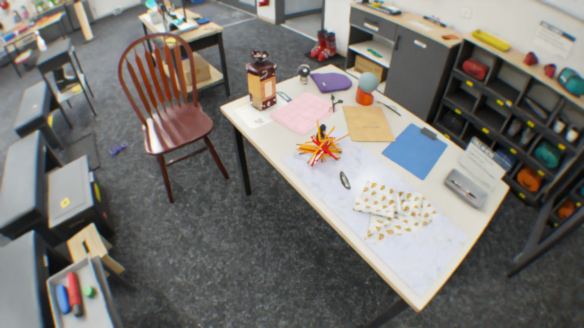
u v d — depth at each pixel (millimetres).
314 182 1098
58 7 4754
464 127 2114
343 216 991
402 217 977
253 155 2241
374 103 1469
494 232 1695
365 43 2815
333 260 1638
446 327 1290
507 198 1897
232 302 1456
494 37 1711
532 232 1569
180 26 2071
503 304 1327
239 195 1975
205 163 2186
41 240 1207
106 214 1695
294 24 4323
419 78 2210
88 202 1449
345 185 1082
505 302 1333
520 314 1259
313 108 1424
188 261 1622
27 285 940
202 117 1861
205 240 1728
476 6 1779
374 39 2884
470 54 2002
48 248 1259
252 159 2211
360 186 1082
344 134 1288
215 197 1962
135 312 1365
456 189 1027
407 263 854
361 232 944
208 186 2029
